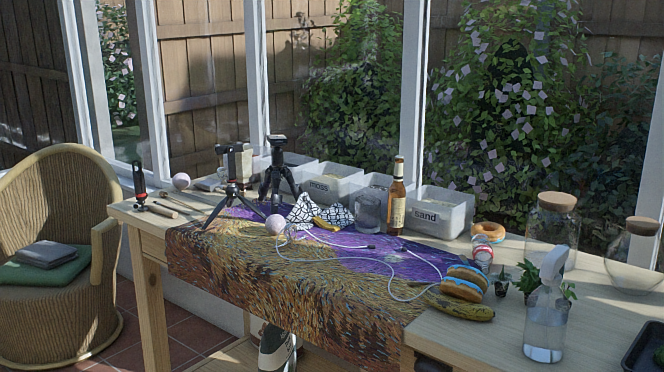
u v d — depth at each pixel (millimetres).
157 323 2064
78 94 3338
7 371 2572
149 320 2036
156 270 2013
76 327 2580
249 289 1533
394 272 1473
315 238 1673
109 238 2564
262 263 1516
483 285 1301
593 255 1564
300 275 1457
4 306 2456
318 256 1561
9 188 2805
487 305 1322
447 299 1277
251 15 2281
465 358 1148
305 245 1628
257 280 1502
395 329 1243
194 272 1683
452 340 1192
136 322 2939
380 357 1288
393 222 1667
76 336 2596
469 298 1263
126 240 3274
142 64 2835
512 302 1334
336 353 1378
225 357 2322
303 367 2259
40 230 2913
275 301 1476
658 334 1181
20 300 2444
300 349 2296
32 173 2850
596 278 1441
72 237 2953
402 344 1306
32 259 2614
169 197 1974
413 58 1867
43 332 2516
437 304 1285
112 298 2755
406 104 1927
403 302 1333
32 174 2851
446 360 1180
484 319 1249
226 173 2132
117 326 2856
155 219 1816
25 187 2849
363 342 1310
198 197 1984
